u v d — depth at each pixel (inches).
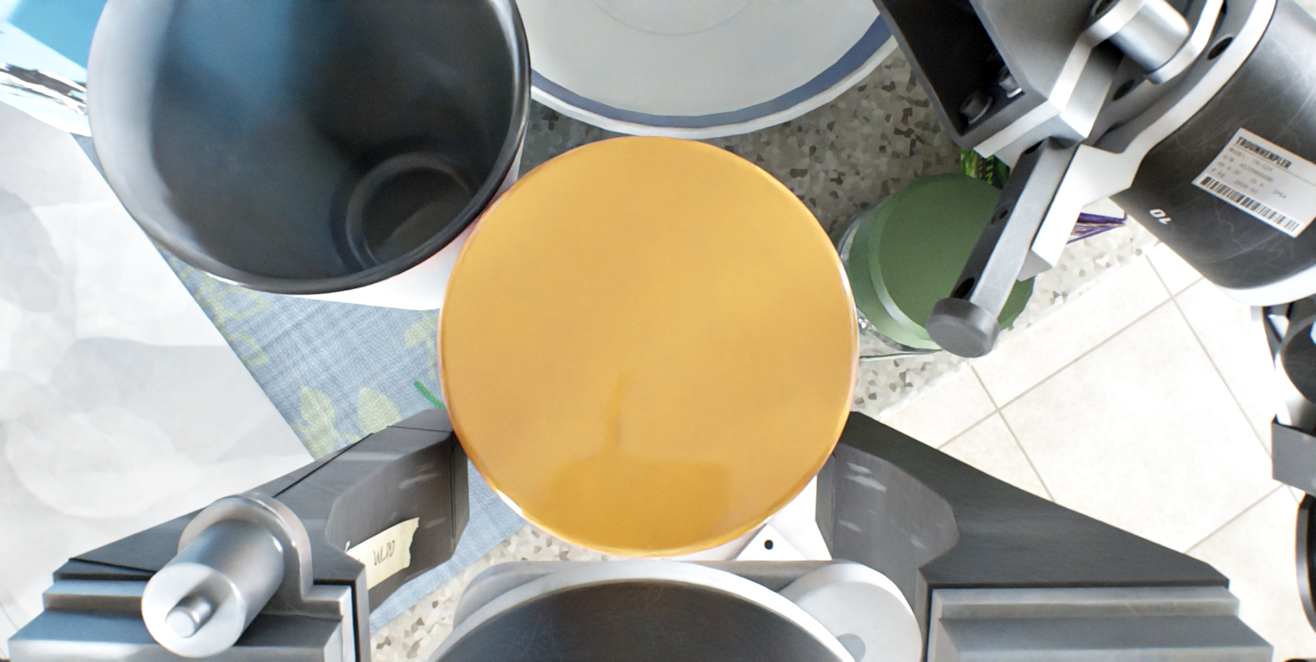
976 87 7.90
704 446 6.75
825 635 3.67
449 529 7.11
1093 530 5.35
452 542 7.20
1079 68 7.12
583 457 6.72
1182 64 6.99
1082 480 48.82
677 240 6.90
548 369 6.77
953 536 5.56
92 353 12.56
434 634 12.41
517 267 6.85
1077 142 7.13
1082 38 7.21
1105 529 5.37
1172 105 7.19
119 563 4.87
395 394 12.65
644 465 6.72
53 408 12.47
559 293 6.84
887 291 8.89
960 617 4.59
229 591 4.06
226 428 12.51
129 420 12.48
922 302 8.89
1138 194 7.88
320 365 12.66
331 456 6.58
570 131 13.20
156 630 4.10
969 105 7.55
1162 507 48.80
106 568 4.81
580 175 6.93
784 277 6.90
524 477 6.69
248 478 12.45
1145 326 49.82
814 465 6.76
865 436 7.09
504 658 3.18
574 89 11.80
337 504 5.84
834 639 3.73
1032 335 49.57
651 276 6.87
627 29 13.05
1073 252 13.23
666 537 6.67
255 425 12.53
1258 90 7.01
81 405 12.48
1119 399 49.35
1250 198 7.34
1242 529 48.80
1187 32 6.98
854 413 7.68
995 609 4.58
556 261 6.86
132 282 12.68
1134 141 7.42
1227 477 49.08
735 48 12.78
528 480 6.69
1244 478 49.10
